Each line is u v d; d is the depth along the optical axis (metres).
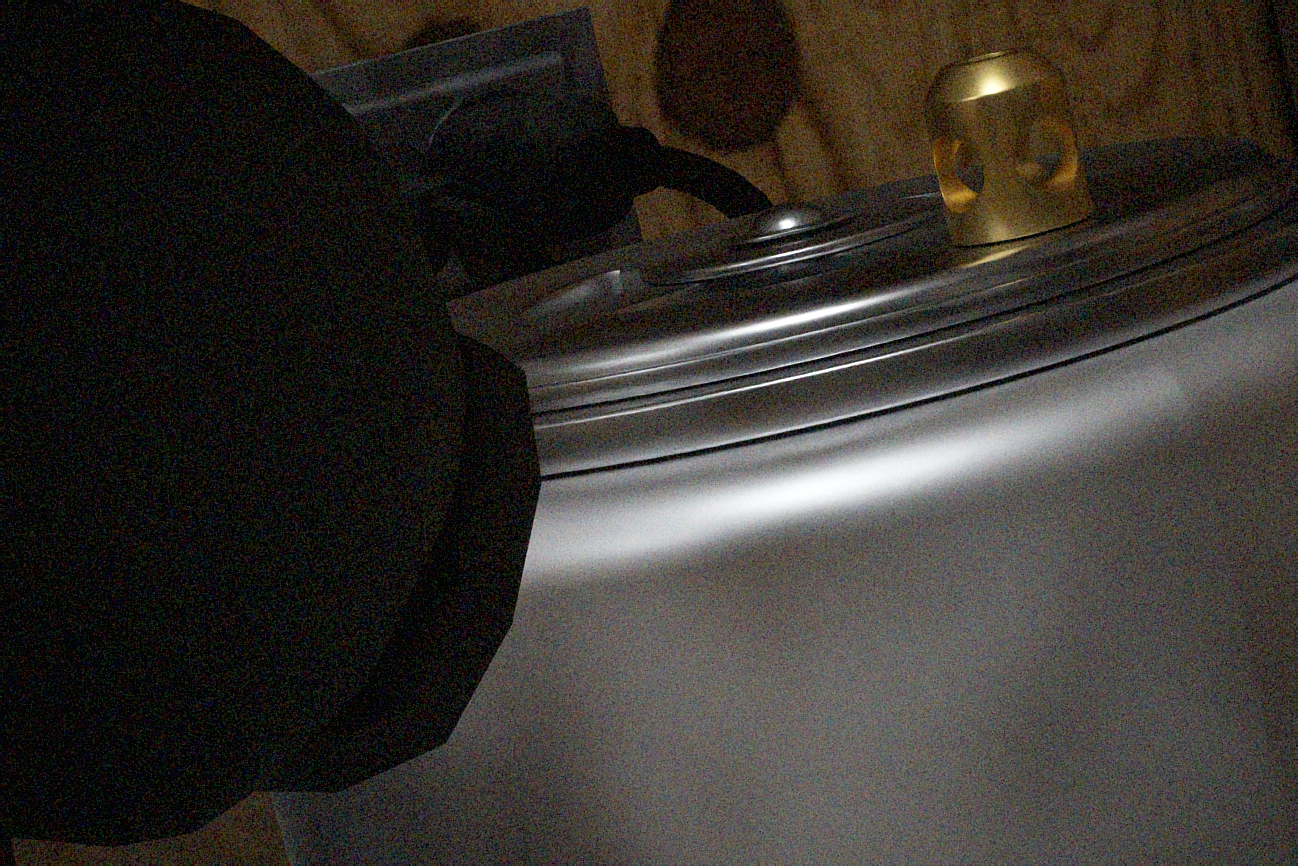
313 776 0.064
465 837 0.166
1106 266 0.166
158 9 0.059
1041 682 0.157
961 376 0.161
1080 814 0.158
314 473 0.056
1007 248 0.166
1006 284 0.164
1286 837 0.161
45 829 0.058
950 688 0.156
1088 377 0.159
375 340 0.058
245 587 0.056
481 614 0.063
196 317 0.055
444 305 0.060
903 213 0.187
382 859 0.172
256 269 0.056
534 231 0.602
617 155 0.578
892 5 0.731
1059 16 0.751
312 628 0.058
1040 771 0.157
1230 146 0.189
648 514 0.158
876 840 0.158
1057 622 0.157
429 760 0.166
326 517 0.057
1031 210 0.168
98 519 0.054
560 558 0.159
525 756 0.162
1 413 0.054
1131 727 0.158
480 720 0.163
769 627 0.156
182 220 0.055
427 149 0.626
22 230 0.054
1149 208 0.170
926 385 0.160
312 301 0.056
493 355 0.066
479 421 0.064
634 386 0.164
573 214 0.597
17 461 0.054
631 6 0.701
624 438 0.162
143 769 0.058
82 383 0.054
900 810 0.157
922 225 0.192
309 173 0.058
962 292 0.164
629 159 0.576
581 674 0.160
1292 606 0.161
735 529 0.156
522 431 0.065
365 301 0.057
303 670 0.058
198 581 0.055
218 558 0.055
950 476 0.155
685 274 0.185
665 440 0.162
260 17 0.662
